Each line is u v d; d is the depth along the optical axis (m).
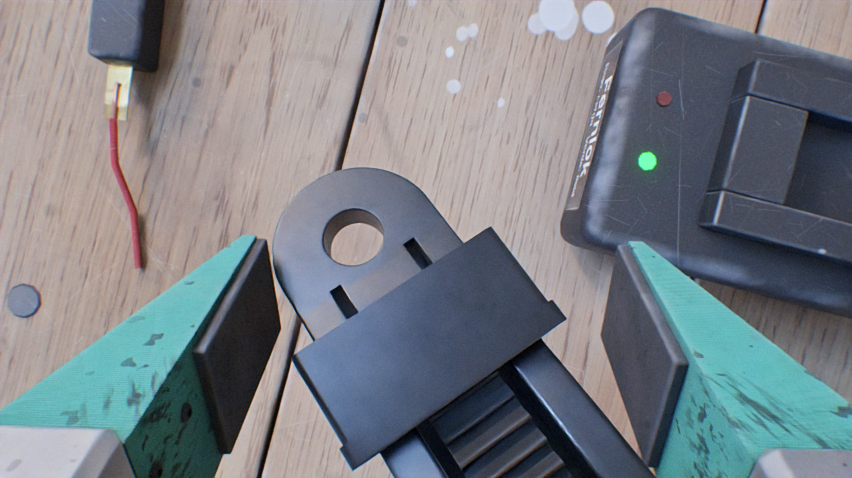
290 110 0.262
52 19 0.260
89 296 0.262
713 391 0.071
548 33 0.264
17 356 0.261
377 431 0.091
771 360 0.077
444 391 0.093
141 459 0.068
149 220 0.262
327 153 0.263
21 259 0.261
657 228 0.216
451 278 0.099
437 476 0.092
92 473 0.058
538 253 0.265
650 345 0.088
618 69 0.224
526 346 0.095
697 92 0.216
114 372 0.075
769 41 0.217
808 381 0.073
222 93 0.262
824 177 0.217
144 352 0.078
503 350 0.095
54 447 0.059
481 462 0.095
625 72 0.219
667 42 0.216
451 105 0.263
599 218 0.217
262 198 0.262
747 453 0.063
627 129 0.216
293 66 0.262
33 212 0.261
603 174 0.218
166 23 0.261
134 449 0.066
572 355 0.266
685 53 0.216
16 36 0.260
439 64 0.263
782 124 0.204
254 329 0.102
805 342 0.268
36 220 0.261
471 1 0.263
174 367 0.076
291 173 0.263
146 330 0.082
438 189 0.264
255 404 0.264
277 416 0.267
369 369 0.095
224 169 0.262
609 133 0.219
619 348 0.104
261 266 0.105
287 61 0.262
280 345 0.263
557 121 0.264
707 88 0.216
